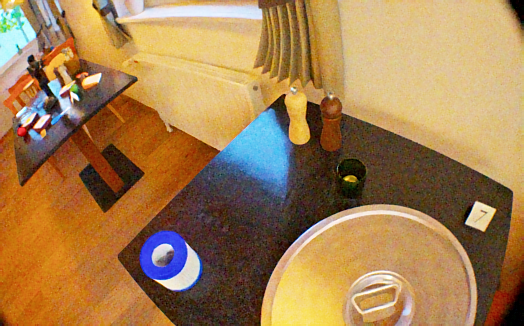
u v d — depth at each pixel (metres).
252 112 1.118
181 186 1.701
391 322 0.378
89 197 1.801
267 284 0.490
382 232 0.487
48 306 1.204
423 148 0.620
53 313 1.169
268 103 1.179
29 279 1.356
